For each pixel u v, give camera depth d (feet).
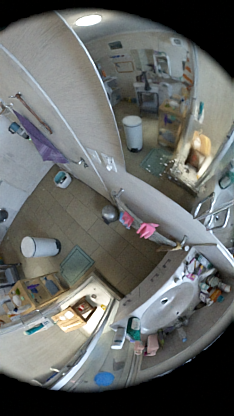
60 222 6.340
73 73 0.515
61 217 6.428
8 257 7.430
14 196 7.396
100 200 5.771
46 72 0.569
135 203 2.700
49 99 1.046
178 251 2.131
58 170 7.966
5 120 4.079
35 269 5.944
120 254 4.450
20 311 2.189
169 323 0.904
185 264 1.414
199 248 1.281
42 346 1.318
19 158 6.180
